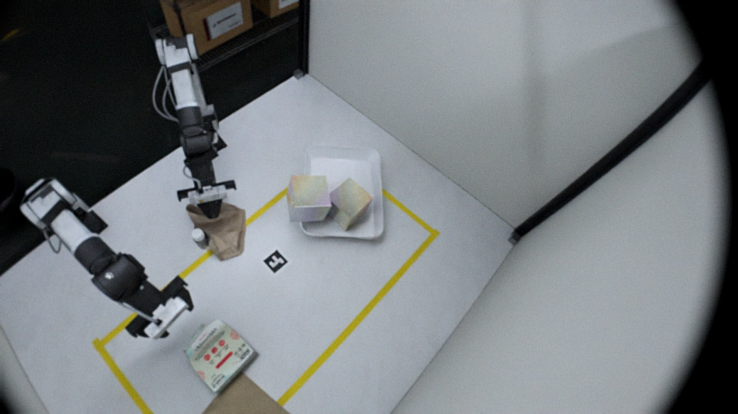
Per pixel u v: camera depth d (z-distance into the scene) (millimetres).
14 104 2176
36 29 2600
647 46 562
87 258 566
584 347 364
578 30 641
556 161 871
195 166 828
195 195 828
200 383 830
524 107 844
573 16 631
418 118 1135
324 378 866
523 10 696
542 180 941
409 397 815
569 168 855
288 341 903
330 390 854
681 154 456
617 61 622
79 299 894
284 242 1039
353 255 1039
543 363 418
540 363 424
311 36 1247
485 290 995
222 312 923
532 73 773
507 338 587
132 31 2636
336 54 1216
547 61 729
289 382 854
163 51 800
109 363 825
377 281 1006
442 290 1011
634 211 492
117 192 1067
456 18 820
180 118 798
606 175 749
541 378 395
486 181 1098
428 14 866
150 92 2319
